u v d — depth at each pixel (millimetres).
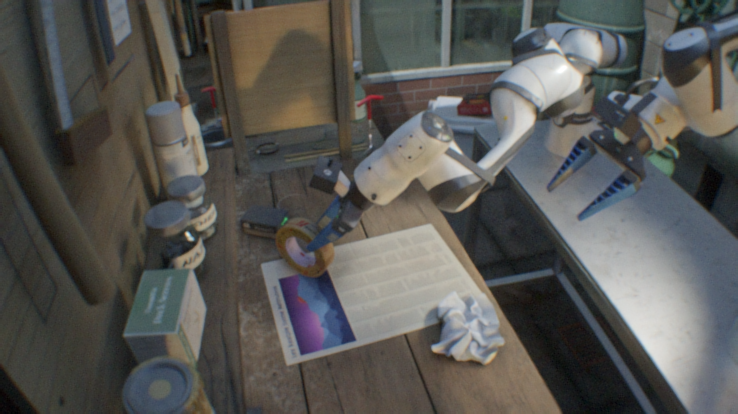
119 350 494
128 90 692
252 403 802
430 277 1051
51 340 342
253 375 851
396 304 989
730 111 630
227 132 1420
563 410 1663
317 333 931
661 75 2757
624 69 2701
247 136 1713
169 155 699
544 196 1274
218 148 1468
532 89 934
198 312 548
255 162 1569
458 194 878
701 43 599
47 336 337
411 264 1088
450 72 3177
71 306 395
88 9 526
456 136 2954
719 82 608
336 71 1379
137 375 413
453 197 881
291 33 1305
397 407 792
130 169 659
